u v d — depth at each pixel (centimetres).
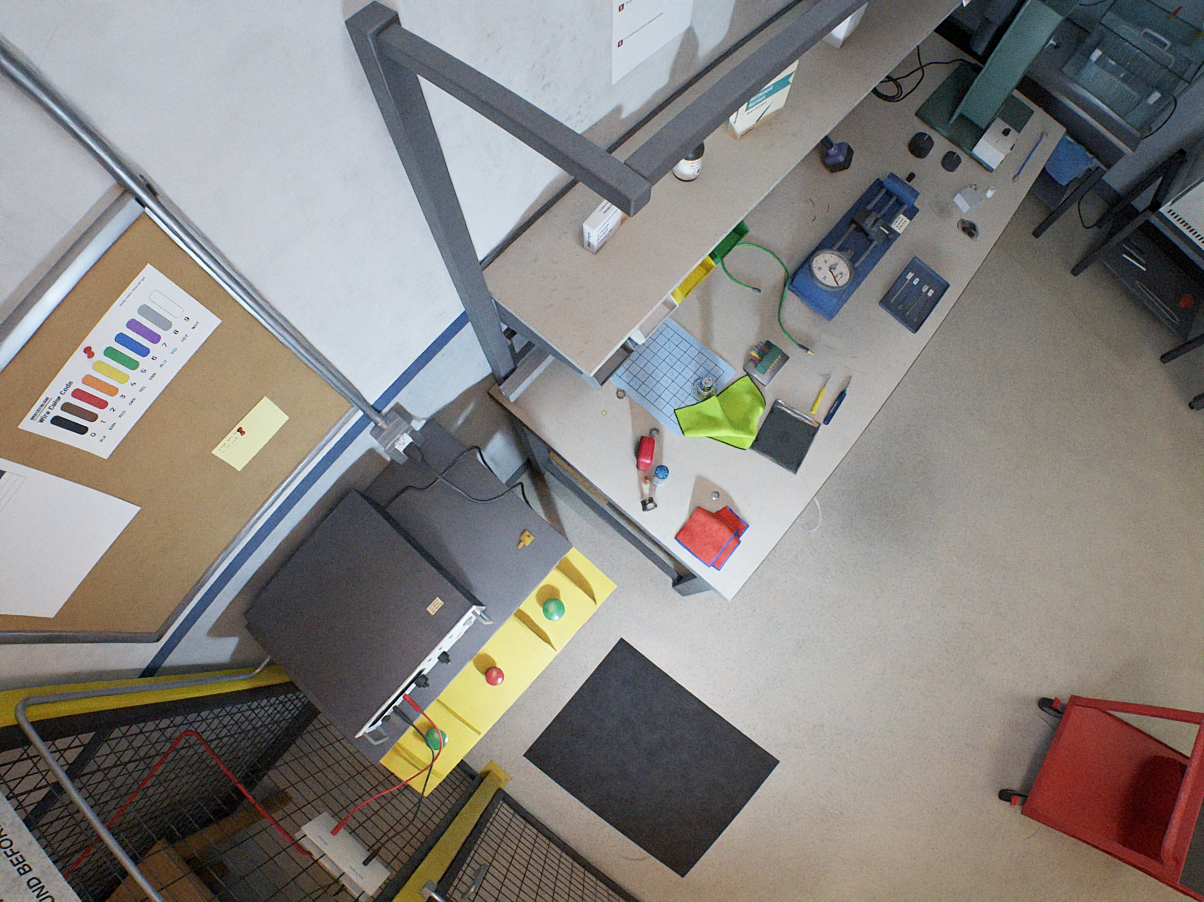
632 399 156.5
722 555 147.0
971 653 224.3
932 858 205.6
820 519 235.5
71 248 46.2
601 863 207.0
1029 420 246.5
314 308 84.0
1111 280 264.3
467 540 134.4
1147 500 238.4
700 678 223.0
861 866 205.7
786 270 162.9
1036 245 267.3
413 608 117.8
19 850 55.1
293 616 117.0
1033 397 249.0
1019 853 204.6
